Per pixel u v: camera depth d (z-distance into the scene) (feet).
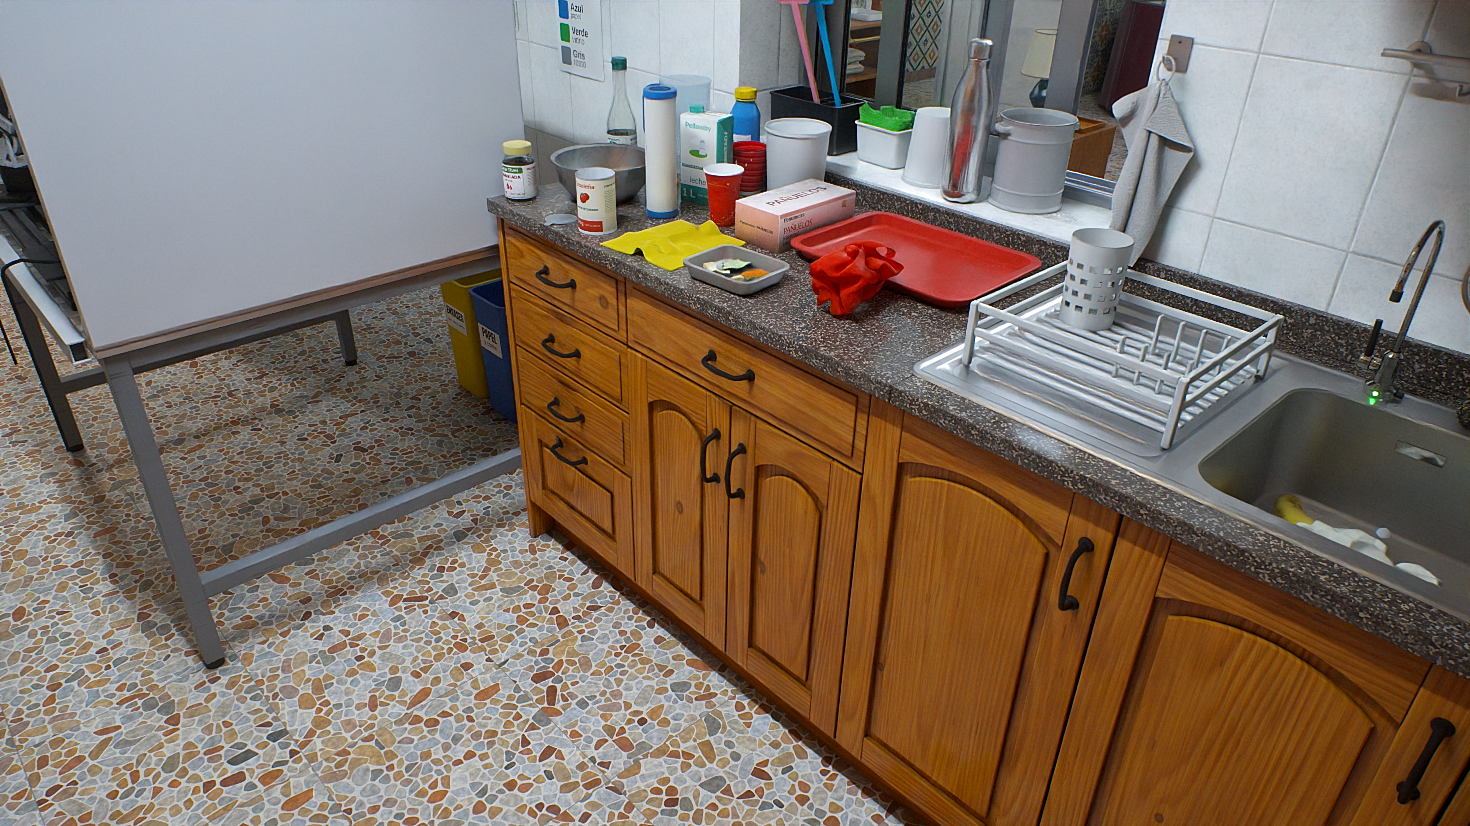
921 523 4.788
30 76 4.889
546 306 6.833
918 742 5.370
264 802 5.976
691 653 7.146
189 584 6.549
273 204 5.928
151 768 6.178
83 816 5.867
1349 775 3.589
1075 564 4.167
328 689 6.778
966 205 6.334
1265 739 3.783
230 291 5.951
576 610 7.523
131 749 6.303
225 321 6.018
